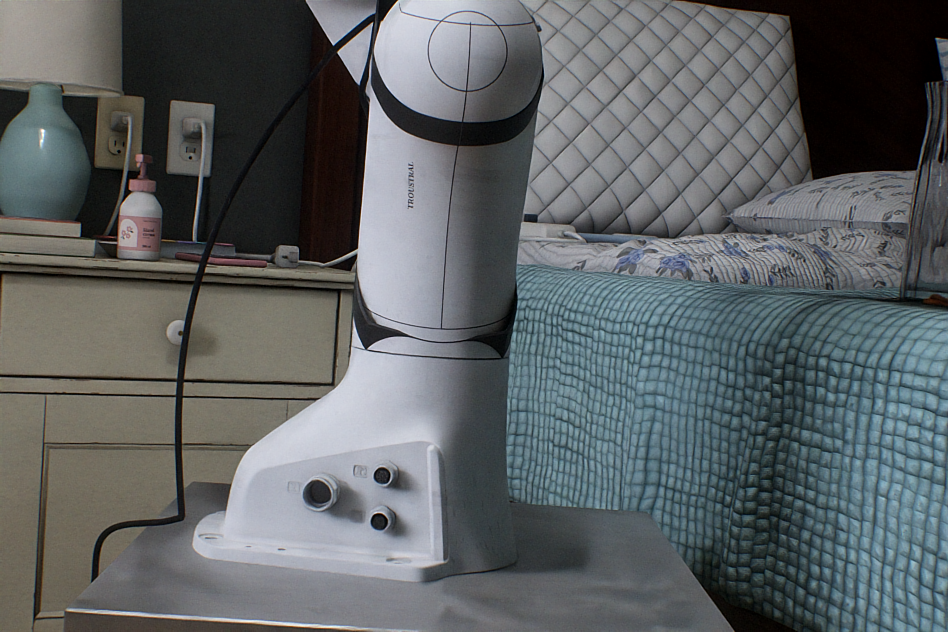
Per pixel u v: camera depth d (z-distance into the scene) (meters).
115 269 1.908
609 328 1.506
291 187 2.421
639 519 1.232
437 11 0.910
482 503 1.005
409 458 0.982
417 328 0.989
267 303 2.000
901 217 2.024
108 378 1.945
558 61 2.342
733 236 1.777
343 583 0.941
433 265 0.984
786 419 1.228
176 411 1.052
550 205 2.294
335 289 2.062
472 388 1.000
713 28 2.504
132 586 0.895
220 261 1.960
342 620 0.853
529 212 2.286
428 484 0.980
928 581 1.063
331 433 0.995
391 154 0.968
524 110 0.942
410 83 0.917
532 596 0.942
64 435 1.910
